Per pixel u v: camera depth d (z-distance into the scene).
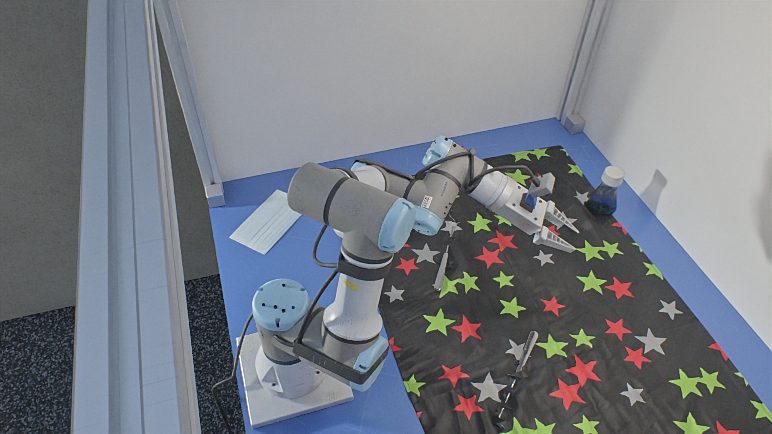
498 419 1.028
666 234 1.343
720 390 1.083
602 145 1.520
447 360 1.117
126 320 0.262
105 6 0.434
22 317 2.179
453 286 1.221
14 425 1.903
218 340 2.125
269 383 1.039
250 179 1.447
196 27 1.151
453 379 1.081
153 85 0.375
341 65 1.310
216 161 1.372
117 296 0.270
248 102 1.304
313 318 0.926
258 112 1.330
